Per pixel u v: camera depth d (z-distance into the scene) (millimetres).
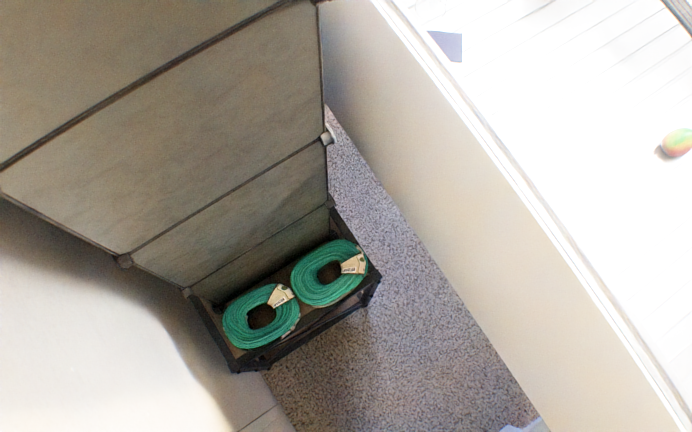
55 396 482
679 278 1243
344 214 1997
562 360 867
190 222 713
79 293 704
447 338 1896
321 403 1830
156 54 390
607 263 1249
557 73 1370
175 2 355
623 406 744
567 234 689
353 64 983
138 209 591
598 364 748
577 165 1307
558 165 1306
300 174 803
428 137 860
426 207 1073
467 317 1919
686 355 1198
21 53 309
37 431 416
